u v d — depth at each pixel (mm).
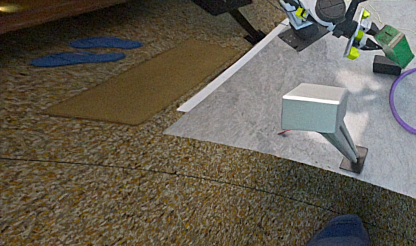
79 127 1144
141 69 1349
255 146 476
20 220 962
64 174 1038
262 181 1047
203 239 926
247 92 555
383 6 924
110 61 1365
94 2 1253
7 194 1004
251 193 1017
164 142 1119
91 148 1094
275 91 567
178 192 1006
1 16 1109
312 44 702
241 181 1041
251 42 1587
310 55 668
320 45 704
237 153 1110
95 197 995
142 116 1184
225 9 1253
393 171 481
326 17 332
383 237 980
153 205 980
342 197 1045
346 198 1044
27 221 960
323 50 691
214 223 953
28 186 1016
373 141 518
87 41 1382
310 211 998
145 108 1209
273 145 481
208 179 1037
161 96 1256
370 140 518
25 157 1072
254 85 571
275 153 471
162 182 1025
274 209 990
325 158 477
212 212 972
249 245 922
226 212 974
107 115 1178
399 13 908
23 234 941
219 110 518
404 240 986
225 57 1472
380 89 623
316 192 1043
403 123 546
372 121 552
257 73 596
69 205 982
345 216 903
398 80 640
